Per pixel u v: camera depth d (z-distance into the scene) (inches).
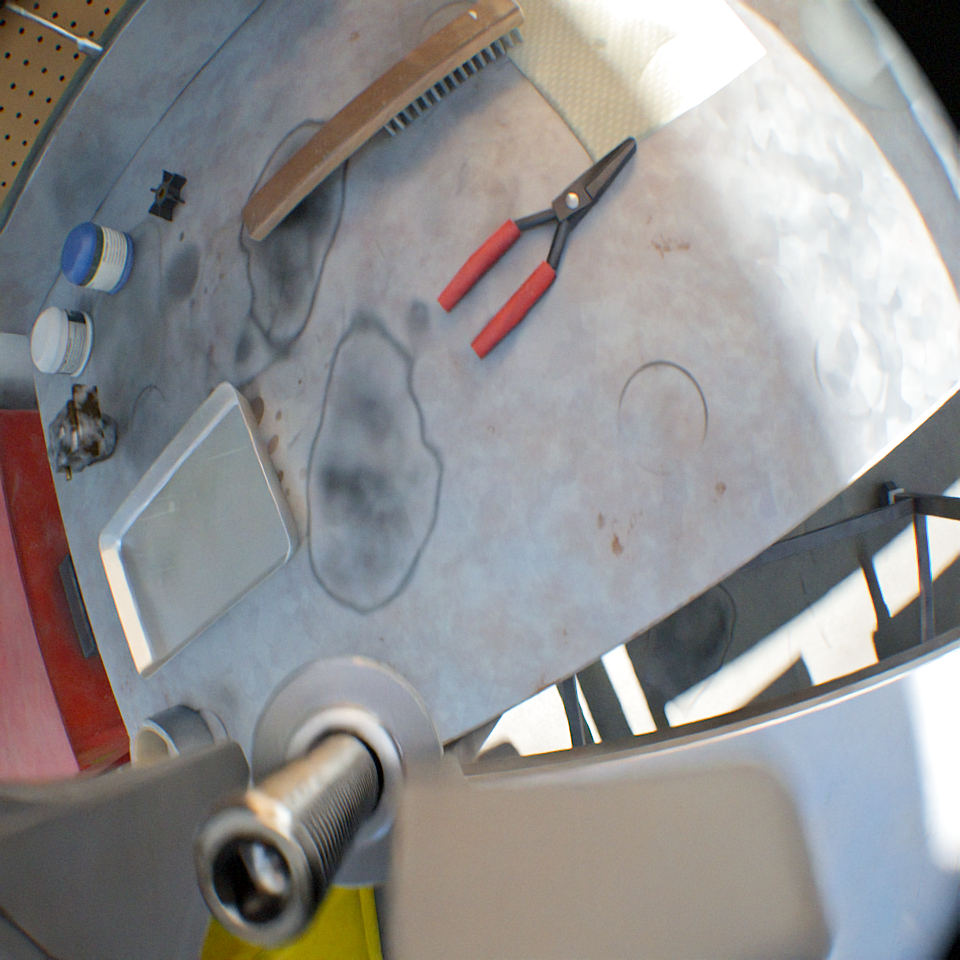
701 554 13.53
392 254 16.21
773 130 11.56
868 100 9.99
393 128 15.90
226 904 2.51
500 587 15.66
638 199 13.39
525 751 52.42
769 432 12.60
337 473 17.33
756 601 43.48
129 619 20.71
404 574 16.73
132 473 21.20
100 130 18.17
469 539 15.91
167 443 20.24
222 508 18.87
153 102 18.88
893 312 10.72
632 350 13.86
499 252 14.59
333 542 17.58
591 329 14.22
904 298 10.51
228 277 18.66
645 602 14.18
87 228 18.36
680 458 13.59
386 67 15.83
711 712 45.48
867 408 11.37
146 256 20.42
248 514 18.42
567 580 14.94
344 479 17.25
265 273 18.01
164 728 18.87
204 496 19.18
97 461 20.66
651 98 12.81
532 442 15.06
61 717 23.09
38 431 28.50
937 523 35.43
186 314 19.55
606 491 14.40
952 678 10.22
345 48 16.35
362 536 17.18
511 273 14.92
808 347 11.95
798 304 11.94
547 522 15.05
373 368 16.68
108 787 3.19
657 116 12.82
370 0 15.85
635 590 14.26
